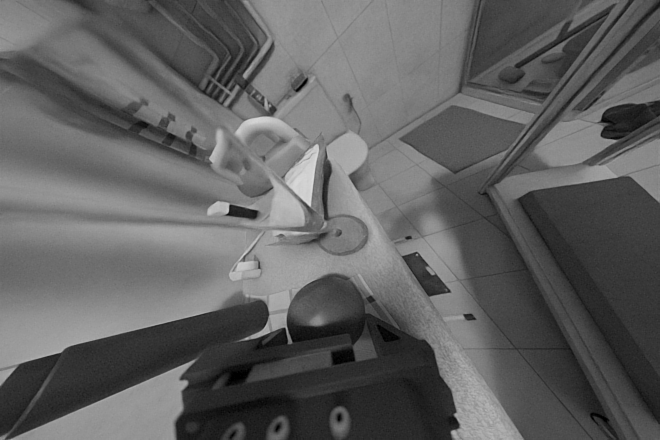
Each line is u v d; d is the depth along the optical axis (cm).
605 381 38.9
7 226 17.7
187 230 31.6
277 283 23.2
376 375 5.8
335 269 18.3
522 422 49.9
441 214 85.8
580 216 44.2
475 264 70.3
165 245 27.4
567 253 44.6
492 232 71.0
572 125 69.1
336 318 10.1
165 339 13.6
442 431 5.7
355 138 86.6
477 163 85.0
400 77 89.8
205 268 29.8
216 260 32.2
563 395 47.7
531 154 73.4
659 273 35.0
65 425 14.0
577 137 66.8
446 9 68.7
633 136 41.3
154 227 27.8
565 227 45.0
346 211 20.7
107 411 15.7
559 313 46.2
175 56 62.9
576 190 46.4
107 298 19.7
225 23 58.4
